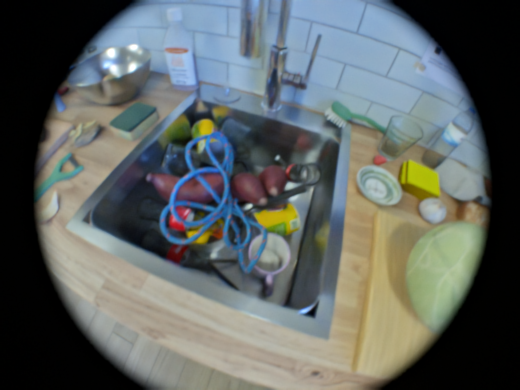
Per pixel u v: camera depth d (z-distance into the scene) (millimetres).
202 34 477
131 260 275
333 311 266
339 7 351
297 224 476
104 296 243
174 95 526
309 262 384
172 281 267
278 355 230
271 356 229
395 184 392
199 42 496
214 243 428
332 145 496
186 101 511
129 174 379
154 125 448
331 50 424
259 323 250
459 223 225
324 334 247
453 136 381
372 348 226
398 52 379
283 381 213
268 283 373
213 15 433
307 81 436
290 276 462
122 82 414
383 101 471
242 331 243
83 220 307
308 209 571
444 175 434
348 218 357
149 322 235
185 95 530
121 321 230
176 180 420
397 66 399
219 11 423
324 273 295
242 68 523
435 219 346
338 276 296
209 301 259
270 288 369
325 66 455
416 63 376
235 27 444
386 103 472
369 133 516
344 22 371
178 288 264
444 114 433
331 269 299
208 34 473
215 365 217
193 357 219
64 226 289
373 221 358
